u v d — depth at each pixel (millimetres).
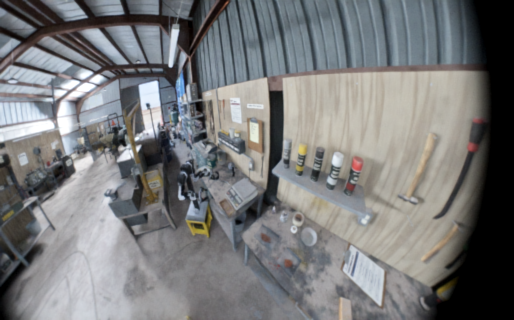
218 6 1471
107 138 3233
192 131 2425
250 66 1301
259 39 1078
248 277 623
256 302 344
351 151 292
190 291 494
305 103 592
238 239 1045
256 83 1006
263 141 1040
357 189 209
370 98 179
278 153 1104
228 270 749
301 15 565
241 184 1143
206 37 2286
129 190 1099
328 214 382
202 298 434
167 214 1278
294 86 653
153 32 3395
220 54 1886
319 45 515
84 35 1479
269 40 954
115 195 865
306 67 677
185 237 1233
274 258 396
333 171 326
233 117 1478
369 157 182
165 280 550
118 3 1412
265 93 928
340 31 328
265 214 779
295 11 600
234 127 1498
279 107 1025
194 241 1179
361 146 234
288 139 665
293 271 261
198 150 2091
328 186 345
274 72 1002
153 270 619
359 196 176
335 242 240
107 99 6117
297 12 588
